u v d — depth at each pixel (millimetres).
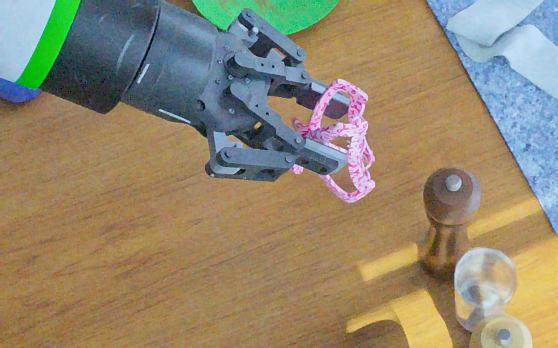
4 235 1052
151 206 1050
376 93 1088
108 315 995
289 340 963
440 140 1052
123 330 986
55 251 1036
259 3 1155
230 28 723
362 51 1117
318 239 1012
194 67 645
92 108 649
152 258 1021
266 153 673
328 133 692
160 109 659
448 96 1077
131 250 1028
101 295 1007
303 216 1026
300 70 722
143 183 1064
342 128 684
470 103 1070
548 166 1021
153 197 1055
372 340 954
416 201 1021
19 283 1023
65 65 610
